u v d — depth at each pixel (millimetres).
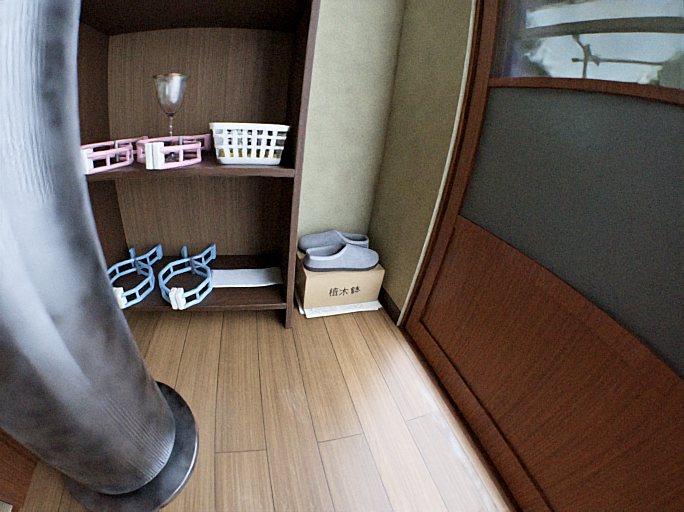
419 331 703
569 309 288
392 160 795
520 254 388
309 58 411
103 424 213
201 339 645
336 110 745
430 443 442
